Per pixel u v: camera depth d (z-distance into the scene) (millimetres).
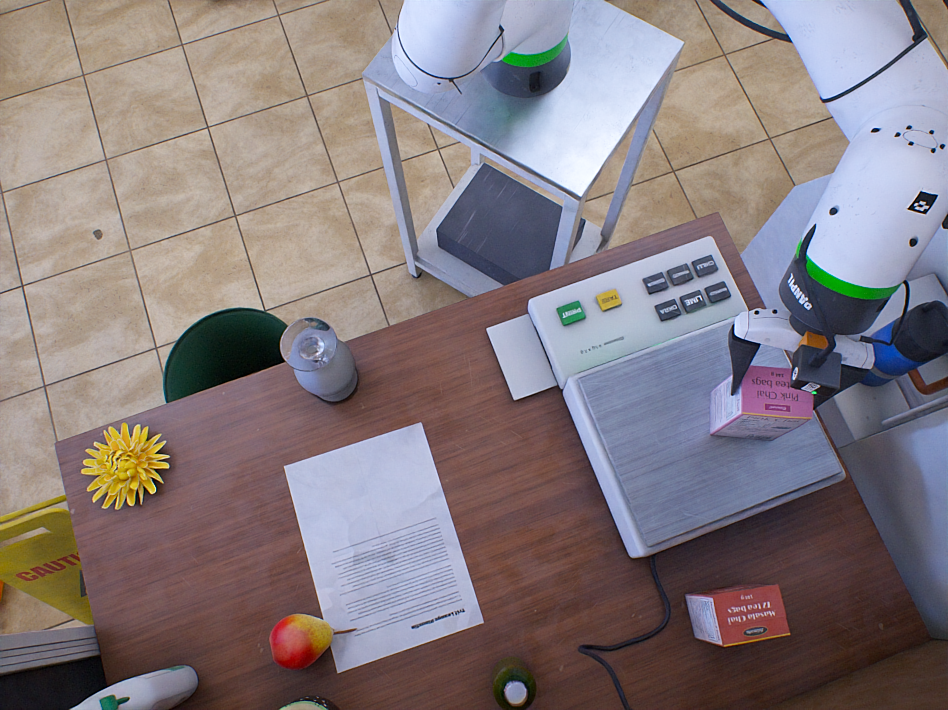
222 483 1119
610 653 1052
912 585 1136
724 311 1132
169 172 2221
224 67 2316
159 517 1106
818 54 756
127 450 1118
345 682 1044
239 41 2341
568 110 1263
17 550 1421
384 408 1147
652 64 1286
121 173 2222
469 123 1258
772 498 1001
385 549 1092
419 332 1179
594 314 1132
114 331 2091
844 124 786
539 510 1105
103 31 2354
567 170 1233
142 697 891
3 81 2308
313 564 1087
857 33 727
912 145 661
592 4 1319
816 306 727
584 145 1245
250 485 1118
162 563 1089
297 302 2110
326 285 2123
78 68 2319
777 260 1689
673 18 2353
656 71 1282
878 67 731
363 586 1078
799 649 1052
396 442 1133
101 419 2025
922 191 653
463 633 1060
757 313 850
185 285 2126
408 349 1172
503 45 1093
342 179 2212
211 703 1038
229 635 1062
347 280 2127
